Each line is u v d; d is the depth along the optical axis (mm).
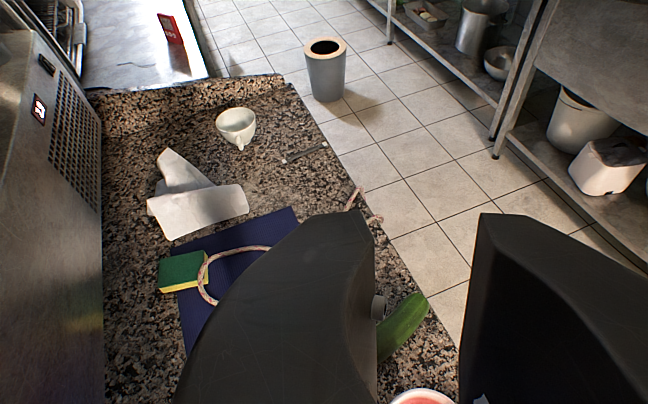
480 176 1811
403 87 2314
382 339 507
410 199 1757
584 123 1444
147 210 711
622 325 51
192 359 52
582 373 54
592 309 55
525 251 74
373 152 1977
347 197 734
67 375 371
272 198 749
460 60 2064
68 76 659
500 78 1853
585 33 1211
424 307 543
